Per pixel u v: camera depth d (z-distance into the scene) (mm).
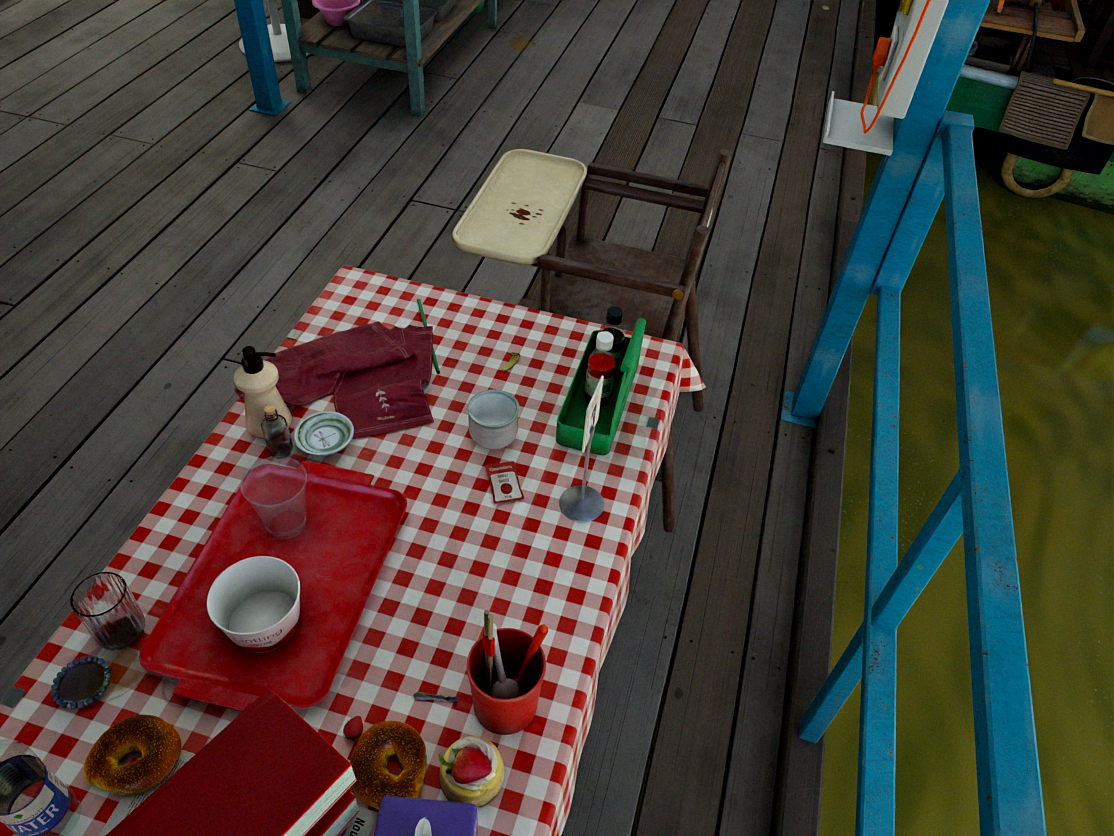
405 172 3345
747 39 4408
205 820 832
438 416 1463
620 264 2068
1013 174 4417
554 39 4269
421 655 1159
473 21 4360
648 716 1884
